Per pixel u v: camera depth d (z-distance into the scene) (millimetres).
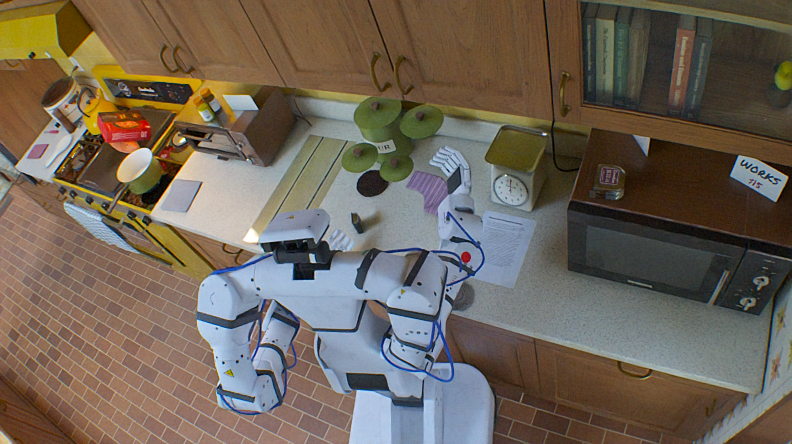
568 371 1697
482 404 1881
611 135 1339
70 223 3489
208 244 2197
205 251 2348
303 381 2513
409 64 1229
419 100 1325
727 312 1313
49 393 2833
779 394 1037
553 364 1692
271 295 1160
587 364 1573
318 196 1903
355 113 1811
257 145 1956
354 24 1187
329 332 1253
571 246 1379
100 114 2298
